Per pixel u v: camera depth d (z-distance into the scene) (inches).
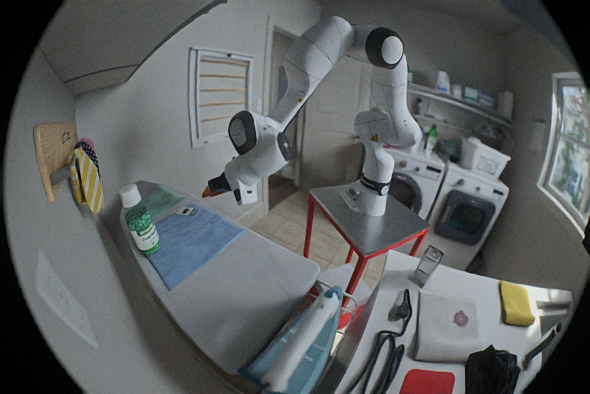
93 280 6.70
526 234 25.72
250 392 21.98
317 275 17.57
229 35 40.76
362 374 7.86
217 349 9.32
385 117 23.06
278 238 71.90
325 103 85.52
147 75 26.75
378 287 15.99
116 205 28.02
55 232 3.39
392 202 32.20
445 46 51.82
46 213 2.73
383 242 22.50
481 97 45.64
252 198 19.29
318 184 104.08
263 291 15.09
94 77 10.70
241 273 16.62
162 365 7.66
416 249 27.94
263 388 5.13
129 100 25.27
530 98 24.19
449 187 48.36
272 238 71.56
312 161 101.14
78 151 7.94
